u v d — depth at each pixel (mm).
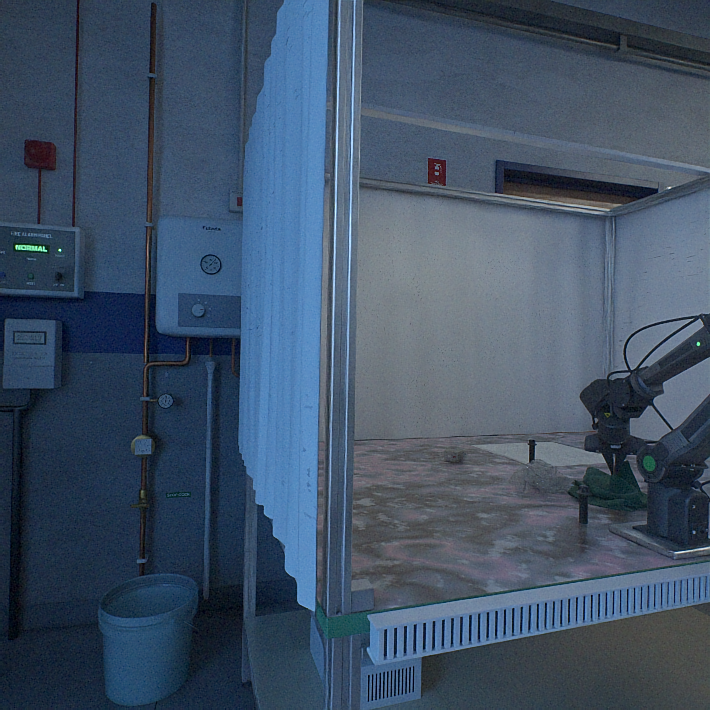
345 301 589
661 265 1890
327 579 578
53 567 1924
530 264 2010
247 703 1532
